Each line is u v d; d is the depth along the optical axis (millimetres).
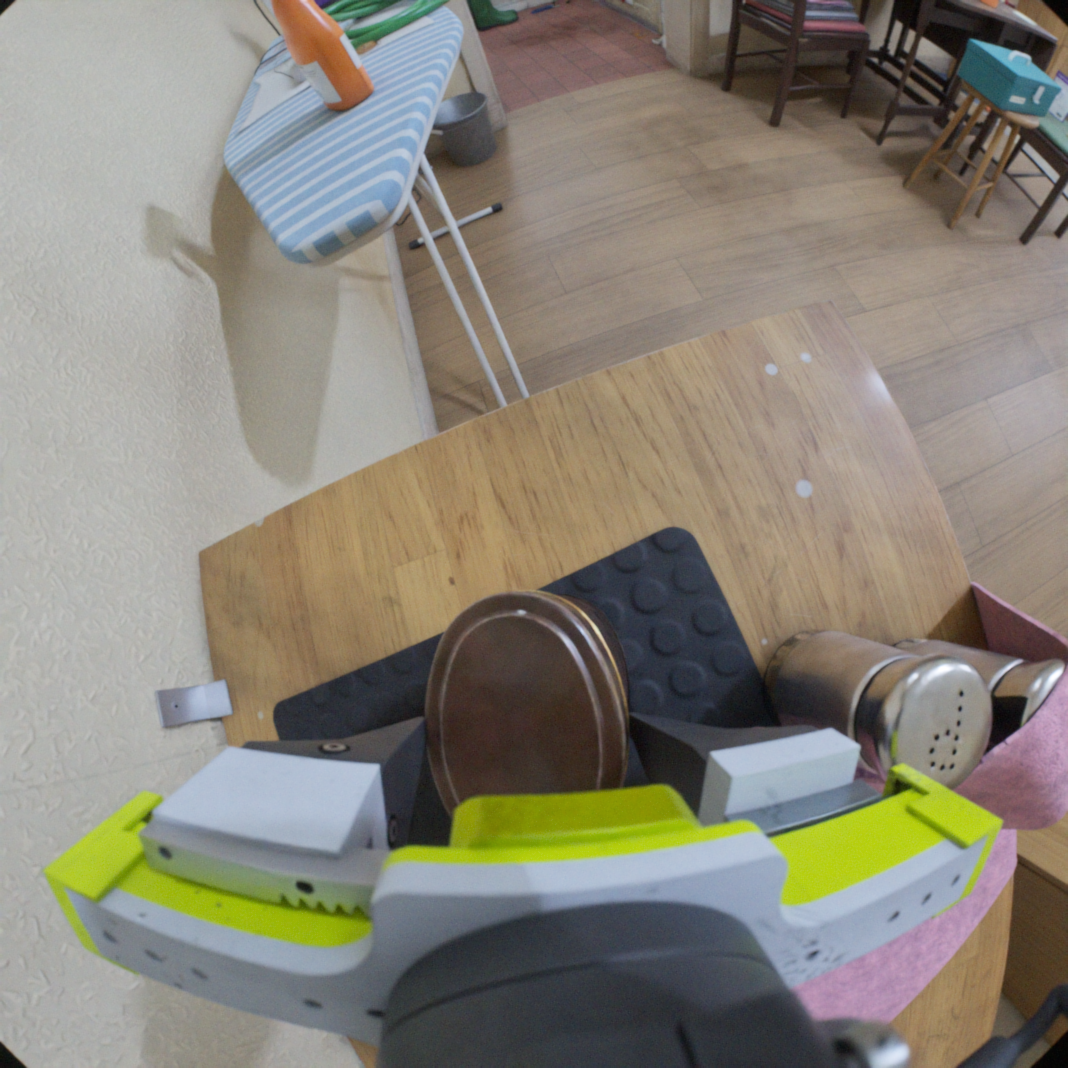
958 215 853
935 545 193
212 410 405
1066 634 655
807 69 1178
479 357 1015
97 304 262
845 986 145
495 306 1245
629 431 250
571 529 248
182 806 53
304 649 277
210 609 308
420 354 1276
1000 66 336
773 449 228
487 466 268
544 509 254
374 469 288
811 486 219
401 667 254
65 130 187
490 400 1184
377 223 260
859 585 202
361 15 378
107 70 215
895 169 1001
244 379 472
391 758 89
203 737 278
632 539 239
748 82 1227
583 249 1215
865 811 66
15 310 177
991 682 108
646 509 240
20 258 175
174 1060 97
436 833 229
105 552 246
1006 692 97
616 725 119
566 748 120
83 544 228
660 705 215
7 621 155
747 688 206
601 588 235
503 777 123
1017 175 698
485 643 132
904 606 193
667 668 218
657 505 239
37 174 171
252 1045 151
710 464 235
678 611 223
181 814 51
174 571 309
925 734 92
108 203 266
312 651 275
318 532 291
